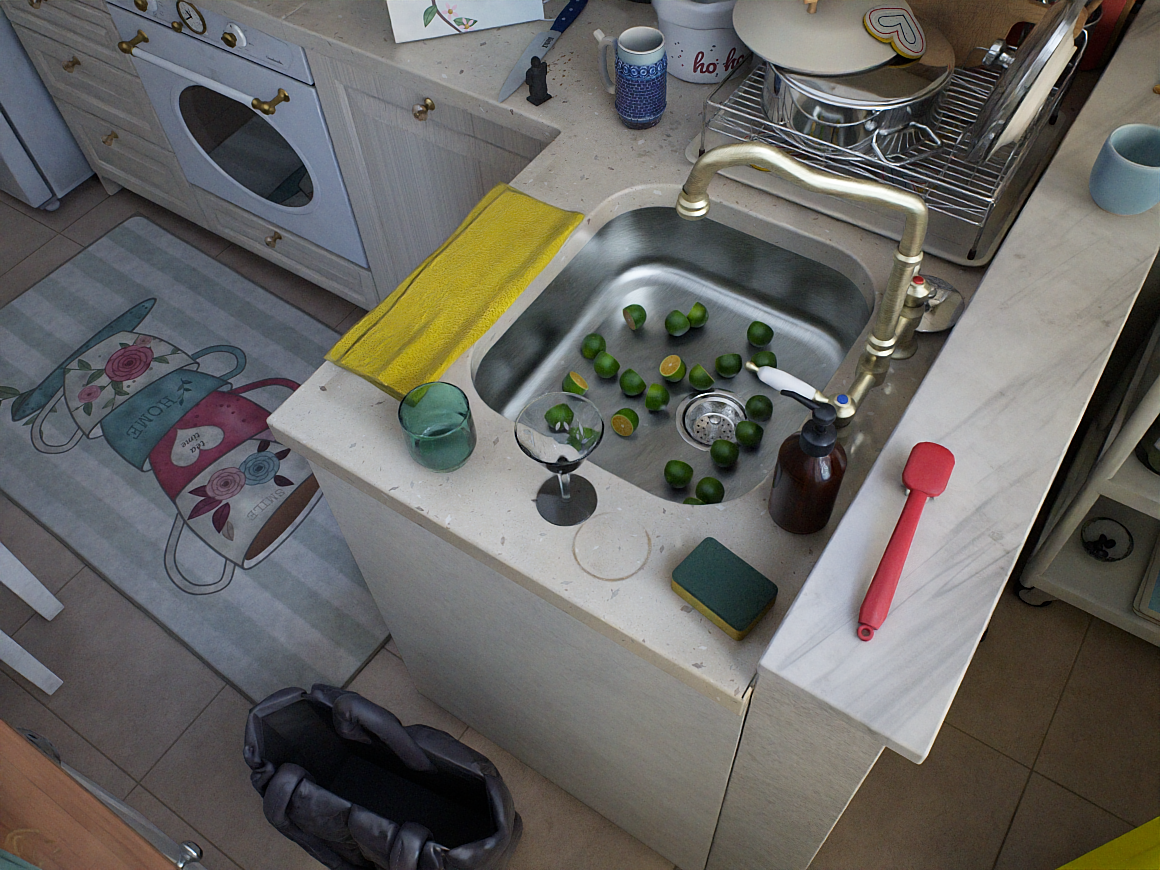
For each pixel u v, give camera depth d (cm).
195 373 242.4
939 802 175.6
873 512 96.4
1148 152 118.6
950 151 142.5
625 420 134.0
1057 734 181.7
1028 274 114.2
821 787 104.8
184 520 217.2
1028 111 118.9
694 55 150.6
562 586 104.2
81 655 199.6
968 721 183.9
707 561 101.6
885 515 96.1
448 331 125.7
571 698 134.7
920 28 132.2
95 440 231.4
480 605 128.1
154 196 262.3
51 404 238.5
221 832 177.9
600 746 143.8
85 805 96.8
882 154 129.4
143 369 243.7
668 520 108.4
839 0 133.3
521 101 154.4
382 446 116.1
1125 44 139.6
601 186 141.7
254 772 151.6
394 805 177.6
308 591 205.5
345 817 149.5
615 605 102.7
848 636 88.9
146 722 190.7
